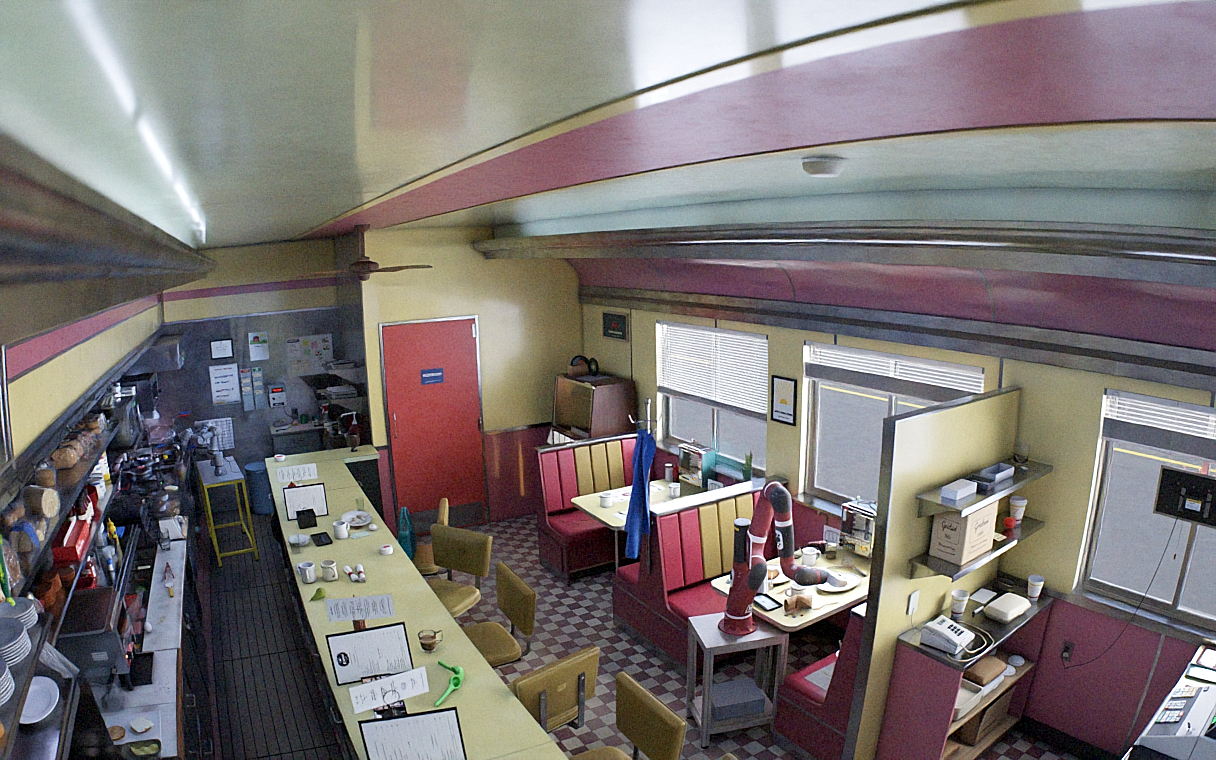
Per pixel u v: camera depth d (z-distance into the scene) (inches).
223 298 267.93
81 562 97.30
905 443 109.71
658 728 96.25
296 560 150.05
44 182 17.09
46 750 50.51
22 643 52.86
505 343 270.73
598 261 258.43
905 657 116.39
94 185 53.98
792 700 133.56
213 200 87.05
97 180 51.76
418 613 129.25
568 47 33.81
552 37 31.83
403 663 108.00
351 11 24.80
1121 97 34.73
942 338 144.39
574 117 53.25
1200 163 50.09
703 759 135.65
